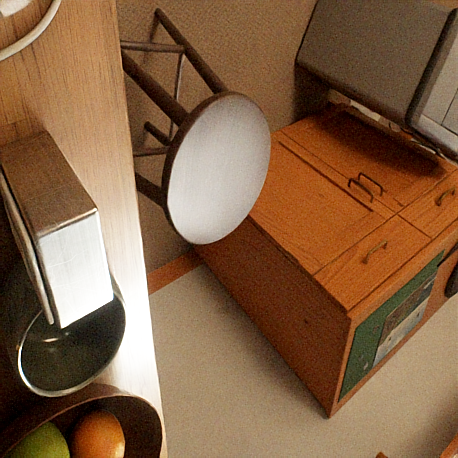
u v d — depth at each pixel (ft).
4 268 1.388
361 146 6.095
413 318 5.064
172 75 5.103
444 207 5.040
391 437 4.570
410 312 4.883
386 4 5.294
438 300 5.527
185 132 2.818
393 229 4.752
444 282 5.356
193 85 5.353
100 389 1.636
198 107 2.861
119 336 1.498
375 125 6.453
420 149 5.972
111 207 1.558
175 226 3.099
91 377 1.475
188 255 6.478
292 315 4.748
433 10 4.867
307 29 6.213
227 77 5.642
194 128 2.843
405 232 4.717
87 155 1.414
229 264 5.690
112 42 1.313
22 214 1.019
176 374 5.104
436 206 5.053
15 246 1.382
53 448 1.609
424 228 4.767
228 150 3.138
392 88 5.151
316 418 4.725
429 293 5.067
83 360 1.534
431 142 5.561
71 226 0.997
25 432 1.415
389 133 6.284
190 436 4.574
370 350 4.543
